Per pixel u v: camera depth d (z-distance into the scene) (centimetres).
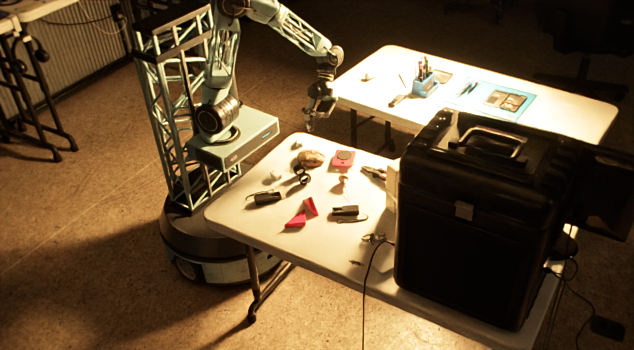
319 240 200.3
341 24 493.1
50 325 253.2
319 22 497.6
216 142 238.5
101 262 282.1
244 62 443.1
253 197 217.8
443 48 452.5
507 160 147.0
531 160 146.8
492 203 142.6
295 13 514.2
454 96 272.7
